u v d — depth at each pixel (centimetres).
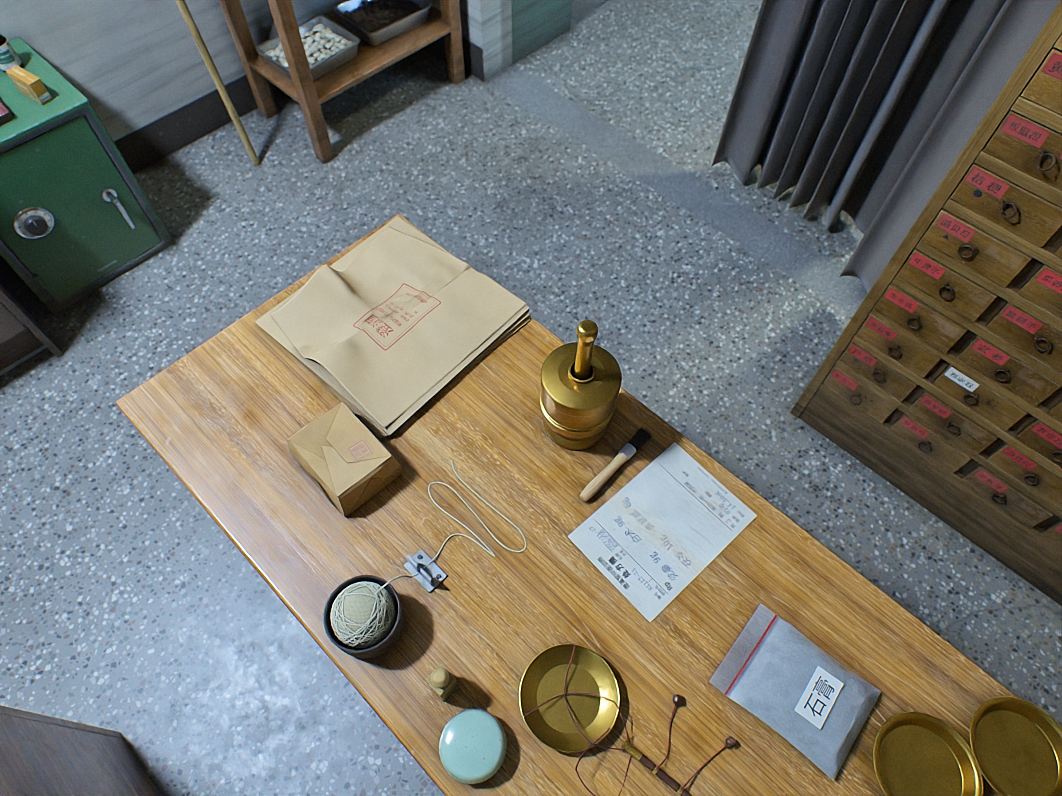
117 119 235.3
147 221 221.5
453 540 91.8
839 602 88.3
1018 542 172.3
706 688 82.8
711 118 271.8
